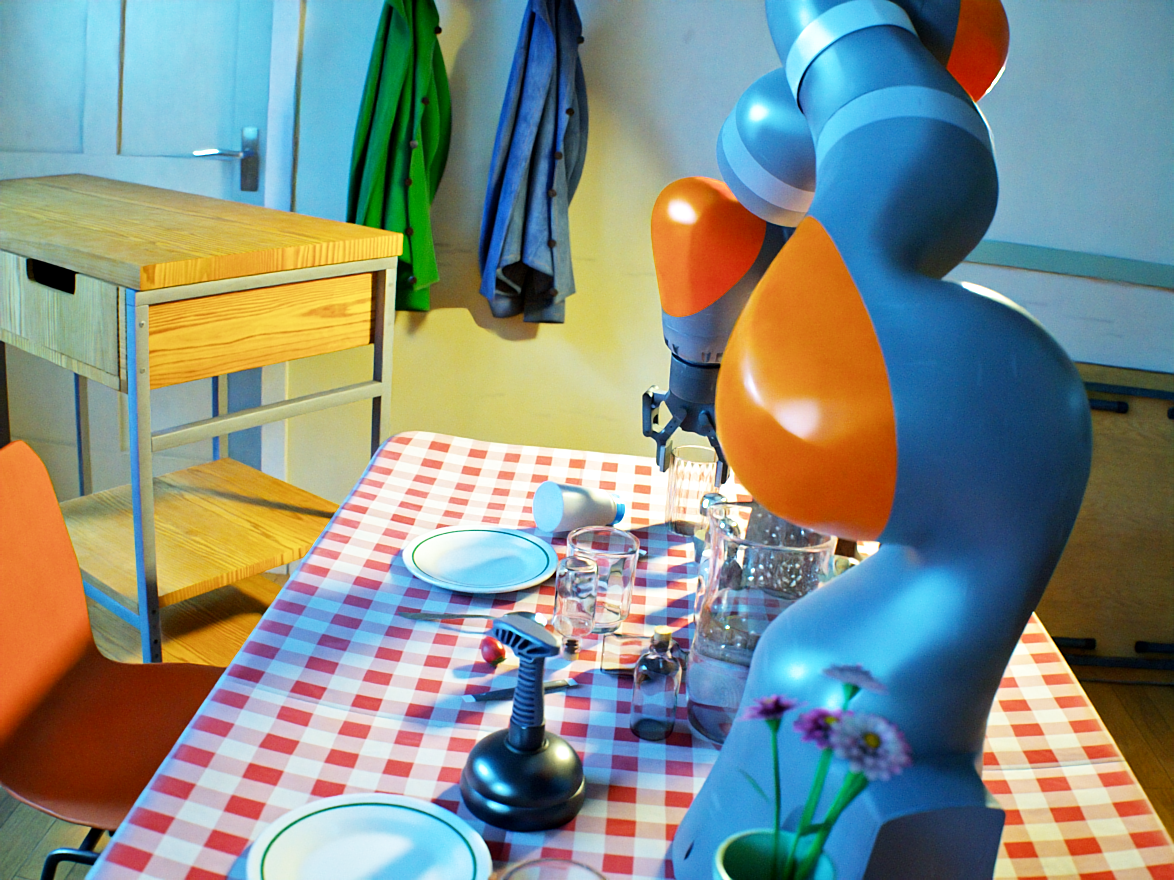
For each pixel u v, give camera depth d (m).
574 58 2.410
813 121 0.890
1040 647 1.203
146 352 1.565
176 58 2.646
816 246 0.744
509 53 2.518
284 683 1.030
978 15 0.923
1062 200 2.533
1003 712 1.087
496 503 1.519
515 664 1.126
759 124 1.082
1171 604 2.650
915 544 0.726
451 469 1.601
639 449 2.766
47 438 2.952
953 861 0.698
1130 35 2.411
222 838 0.814
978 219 0.811
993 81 0.973
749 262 1.262
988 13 0.929
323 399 1.861
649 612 1.259
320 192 2.632
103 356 1.600
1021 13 2.418
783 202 1.122
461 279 2.673
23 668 1.379
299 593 1.193
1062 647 2.668
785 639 0.783
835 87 0.859
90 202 2.040
